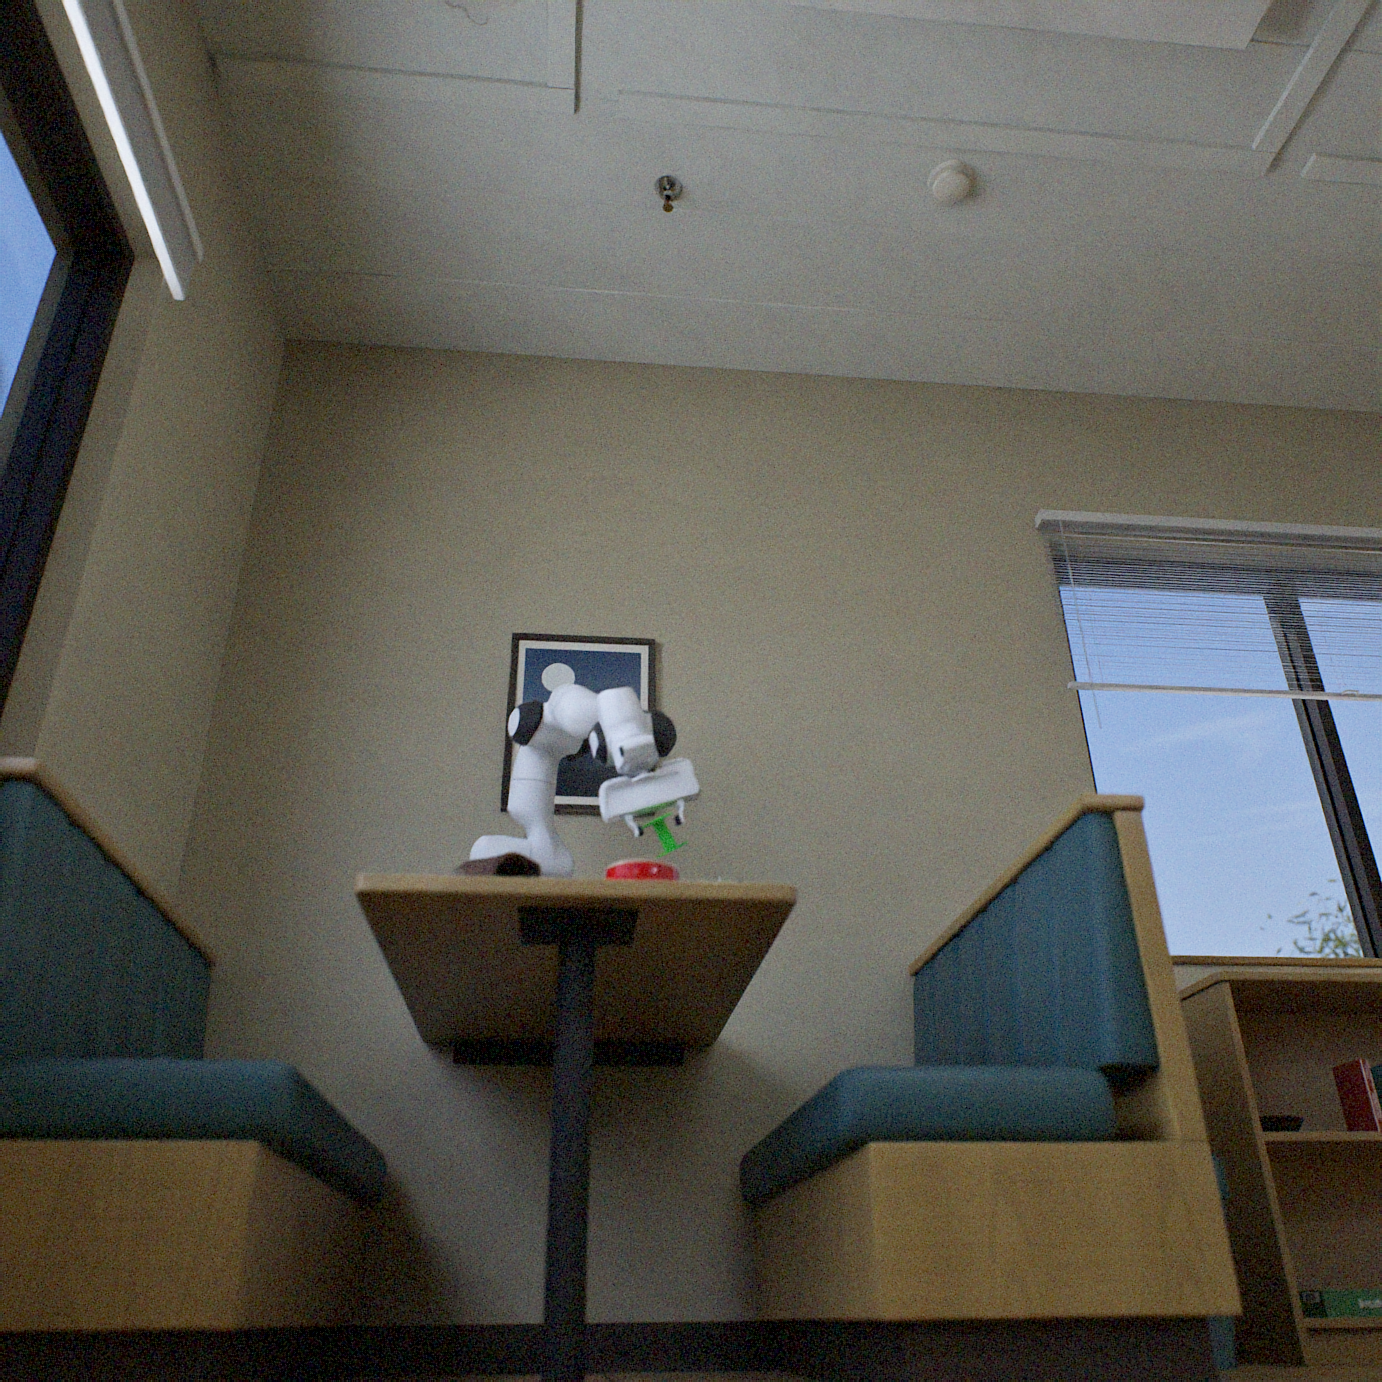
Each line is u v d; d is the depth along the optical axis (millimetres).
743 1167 2717
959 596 3661
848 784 3321
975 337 3880
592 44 2976
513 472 3702
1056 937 2126
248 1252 1639
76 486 2446
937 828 3286
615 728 2365
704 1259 2718
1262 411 4171
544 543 3590
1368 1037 3115
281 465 3622
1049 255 3583
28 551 2312
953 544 3753
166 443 2792
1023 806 3346
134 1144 1655
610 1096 2863
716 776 3289
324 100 3104
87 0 2175
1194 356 3968
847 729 3402
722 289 3688
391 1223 2684
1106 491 3922
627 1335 2625
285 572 3448
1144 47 2999
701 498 3732
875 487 3827
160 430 2749
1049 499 3881
